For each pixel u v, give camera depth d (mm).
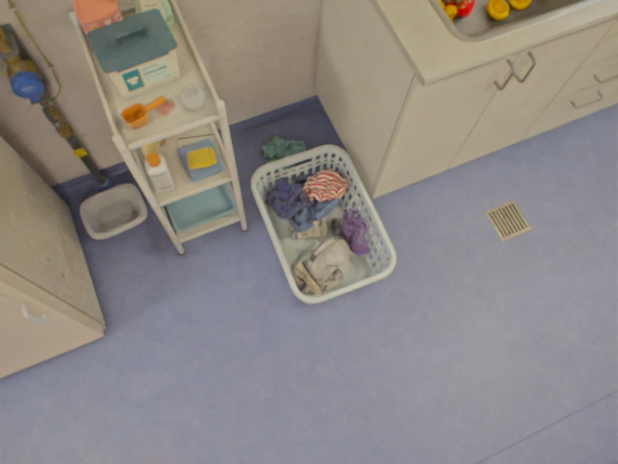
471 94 1567
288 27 1826
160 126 1322
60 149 1900
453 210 2182
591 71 1807
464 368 1949
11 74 1417
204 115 1339
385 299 2031
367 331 1983
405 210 2172
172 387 1878
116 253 2048
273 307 1999
